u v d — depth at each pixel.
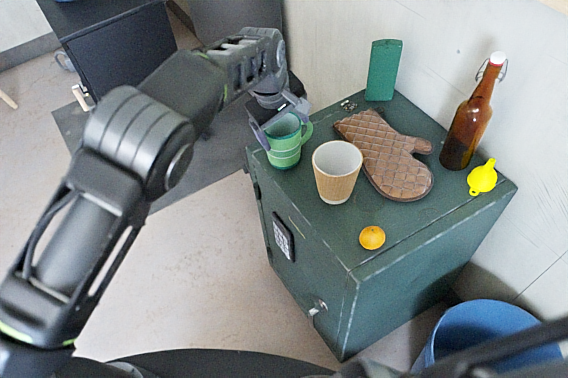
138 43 1.420
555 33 0.657
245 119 1.956
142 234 1.686
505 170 0.890
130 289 1.563
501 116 0.828
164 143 0.370
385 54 0.932
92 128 0.365
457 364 0.250
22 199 1.855
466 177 0.901
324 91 1.400
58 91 2.230
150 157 0.367
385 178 0.886
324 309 1.134
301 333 1.410
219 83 0.437
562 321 0.191
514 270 1.026
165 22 1.412
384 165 0.905
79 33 1.282
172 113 0.386
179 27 2.420
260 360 0.579
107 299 1.552
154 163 0.374
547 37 0.671
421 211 0.868
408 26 0.921
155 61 1.501
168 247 1.641
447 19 0.821
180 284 1.552
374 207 0.885
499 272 1.081
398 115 1.015
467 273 1.211
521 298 1.055
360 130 0.964
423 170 0.887
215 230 1.659
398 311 1.184
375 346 1.363
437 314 1.395
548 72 0.699
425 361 1.033
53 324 0.370
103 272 1.614
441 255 0.959
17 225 1.780
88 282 0.378
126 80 1.499
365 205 0.890
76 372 0.482
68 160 1.950
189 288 1.540
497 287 1.120
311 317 1.133
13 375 0.370
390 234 0.848
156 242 1.659
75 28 1.284
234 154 1.849
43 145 2.022
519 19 0.696
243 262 1.572
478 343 1.223
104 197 0.372
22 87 2.284
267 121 0.770
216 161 1.839
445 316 1.014
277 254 1.341
